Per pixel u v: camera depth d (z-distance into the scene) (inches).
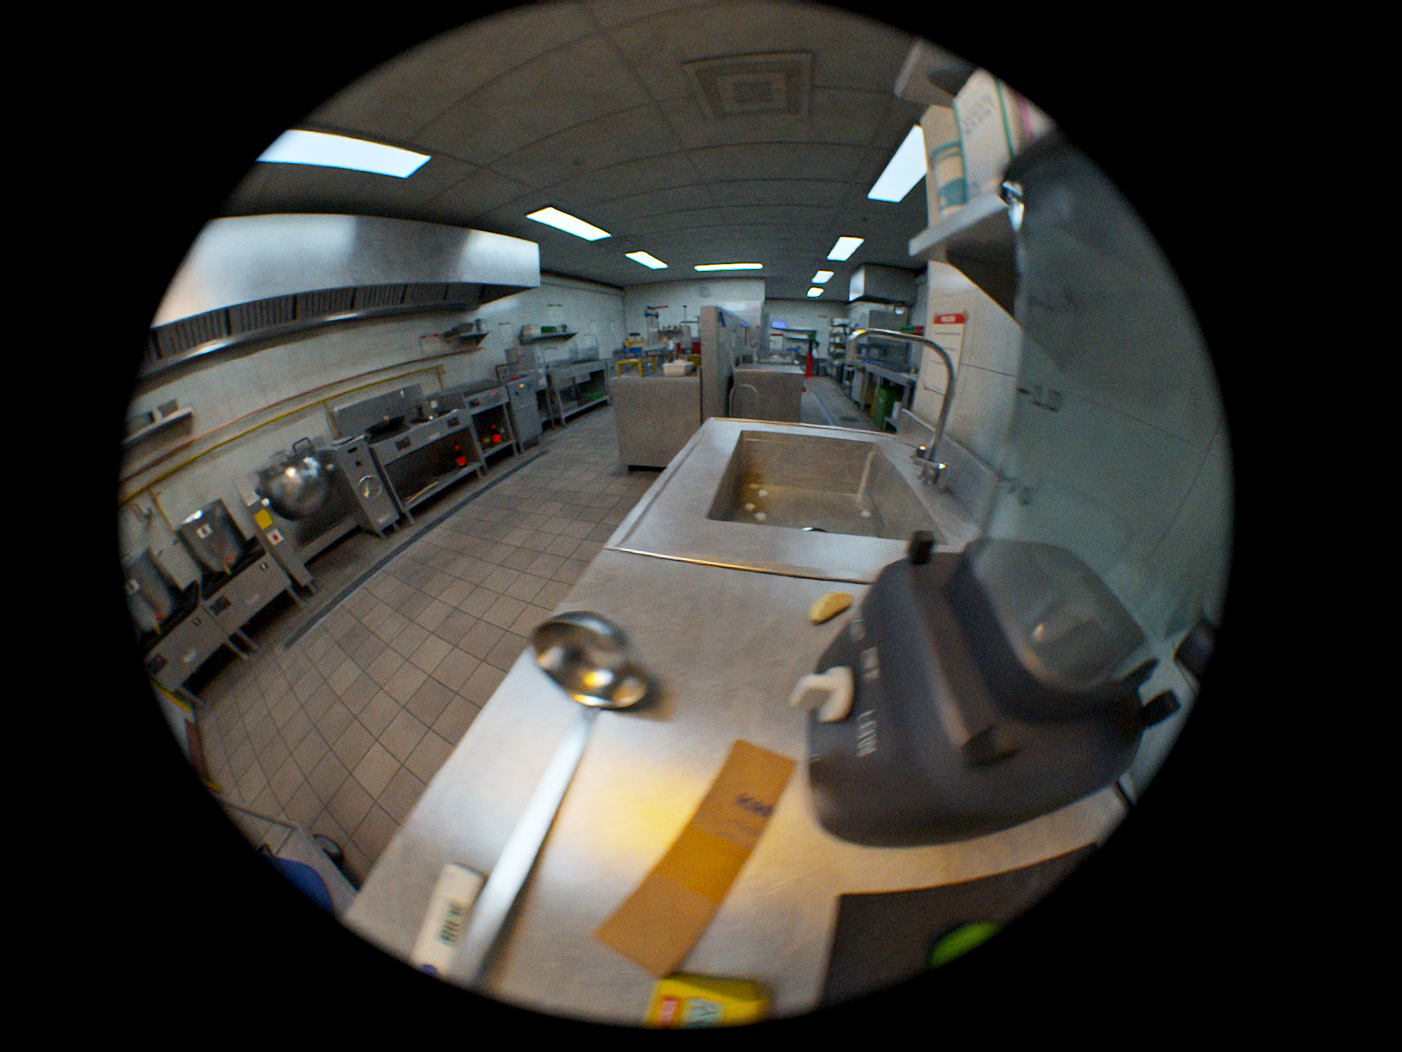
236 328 29.00
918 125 22.57
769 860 5.03
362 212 38.05
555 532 80.91
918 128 23.39
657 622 13.64
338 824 14.84
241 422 41.01
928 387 29.56
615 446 138.56
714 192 74.09
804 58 14.40
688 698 10.31
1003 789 2.14
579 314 203.46
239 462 42.38
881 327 160.70
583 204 77.07
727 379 105.04
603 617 9.56
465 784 6.71
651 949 2.69
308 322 50.39
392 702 35.41
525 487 106.42
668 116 34.28
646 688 10.73
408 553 73.01
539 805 6.26
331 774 20.86
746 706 9.85
